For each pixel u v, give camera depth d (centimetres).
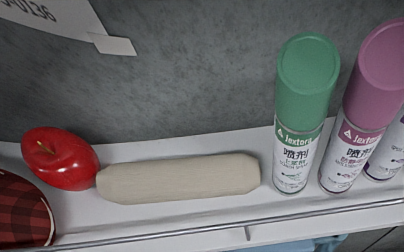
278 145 35.4
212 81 39.4
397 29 27.5
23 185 42.0
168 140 48.6
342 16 34.7
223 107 43.9
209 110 44.1
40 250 36.4
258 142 48.4
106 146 48.3
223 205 45.7
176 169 40.6
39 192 42.9
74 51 35.4
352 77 28.4
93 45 34.6
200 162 41.0
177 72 37.6
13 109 42.8
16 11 33.3
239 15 32.5
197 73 38.0
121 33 33.4
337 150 36.4
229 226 37.1
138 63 36.2
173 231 36.9
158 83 38.7
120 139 47.8
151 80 38.3
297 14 33.4
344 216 45.1
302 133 31.1
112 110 42.2
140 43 34.2
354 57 39.5
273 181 45.3
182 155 47.9
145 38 33.8
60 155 40.3
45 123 44.4
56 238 44.5
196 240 44.3
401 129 35.5
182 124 46.2
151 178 40.5
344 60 39.6
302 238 45.4
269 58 37.4
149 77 37.9
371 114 28.9
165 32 33.3
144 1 31.2
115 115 43.1
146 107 42.2
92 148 43.7
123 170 40.7
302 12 33.3
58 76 38.0
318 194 46.0
